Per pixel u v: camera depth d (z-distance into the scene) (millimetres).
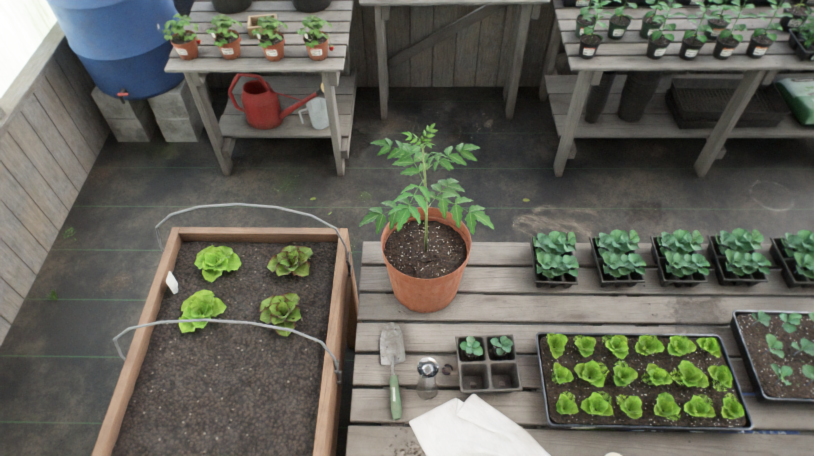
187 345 1724
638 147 3280
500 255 1912
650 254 1899
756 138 3302
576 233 2901
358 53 3488
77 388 2443
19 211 2693
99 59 2843
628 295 1908
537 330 1733
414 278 1580
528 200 3044
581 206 3013
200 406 1608
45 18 3009
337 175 3192
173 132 3343
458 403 1585
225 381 1652
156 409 1601
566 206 3015
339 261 1852
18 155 2684
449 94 3624
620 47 2634
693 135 3019
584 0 2599
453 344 1711
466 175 3175
